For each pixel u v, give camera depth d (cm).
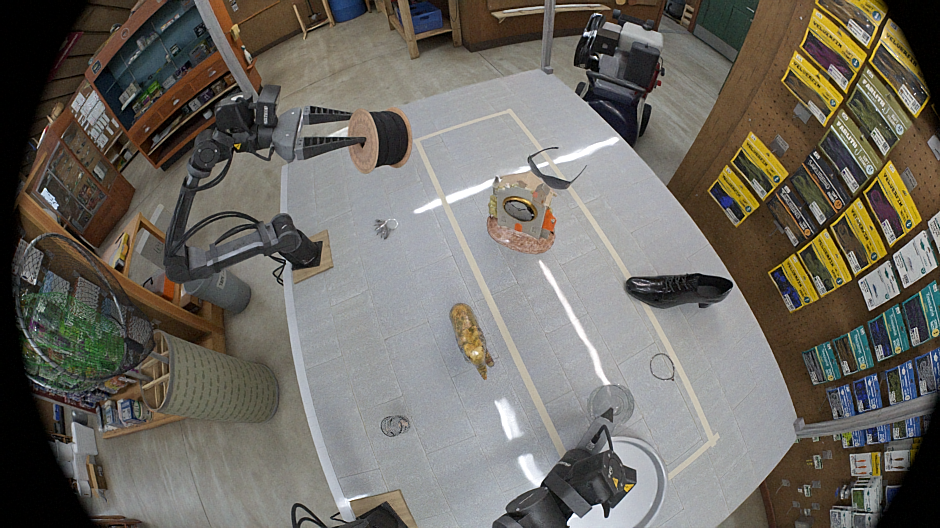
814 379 52.9
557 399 57.0
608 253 71.4
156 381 59.8
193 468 96.1
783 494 64.1
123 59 99.2
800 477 55.9
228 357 102.1
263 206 181.3
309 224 80.3
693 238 72.1
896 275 22.8
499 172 84.6
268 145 43.2
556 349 61.8
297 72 280.7
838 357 47.1
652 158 181.9
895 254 21.2
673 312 63.4
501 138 91.3
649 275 68.1
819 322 56.0
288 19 334.7
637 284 63.8
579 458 35.6
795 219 54.6
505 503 47.7
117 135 239.3
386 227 77.4
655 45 100.3
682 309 63.6
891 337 21.9
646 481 46.8
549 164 85.3
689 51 274.1
